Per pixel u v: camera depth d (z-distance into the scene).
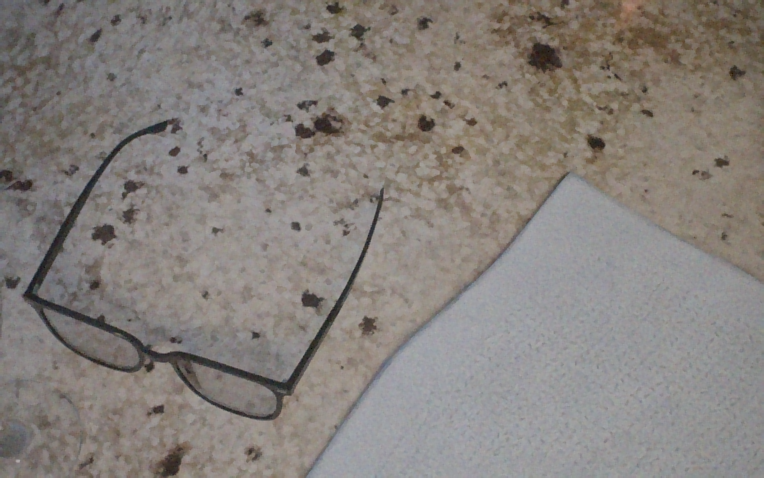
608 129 0.572
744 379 0.490
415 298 0.520
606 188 0.552
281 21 0.619
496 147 0.567
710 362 0.494
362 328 0.512
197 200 0.553
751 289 0.513
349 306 0.518
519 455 0.473
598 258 0.525
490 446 0.475
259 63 0.602
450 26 0.614
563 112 0.579
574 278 0.520
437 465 0.471
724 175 0.555
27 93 0.526
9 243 0.542
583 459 0.471
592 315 0.509
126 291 0.525
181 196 0.555
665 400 0.485
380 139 0.572
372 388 0.489
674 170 0.557
